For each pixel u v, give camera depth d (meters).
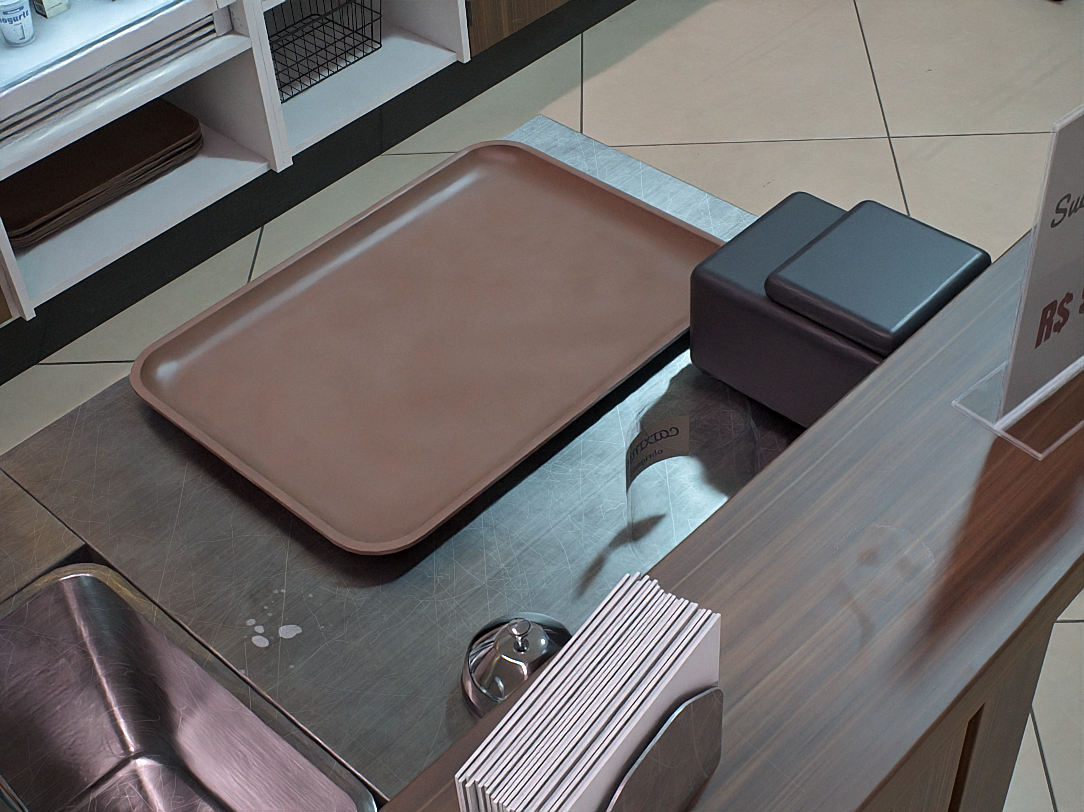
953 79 3.153
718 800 0.742
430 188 1.403
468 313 1.286
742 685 0.790
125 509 1.151
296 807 1.064
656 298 1.286
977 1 3.375
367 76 3.030
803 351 1.109
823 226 1.179
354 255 1.350
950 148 2.977
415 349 1.257
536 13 3.169
